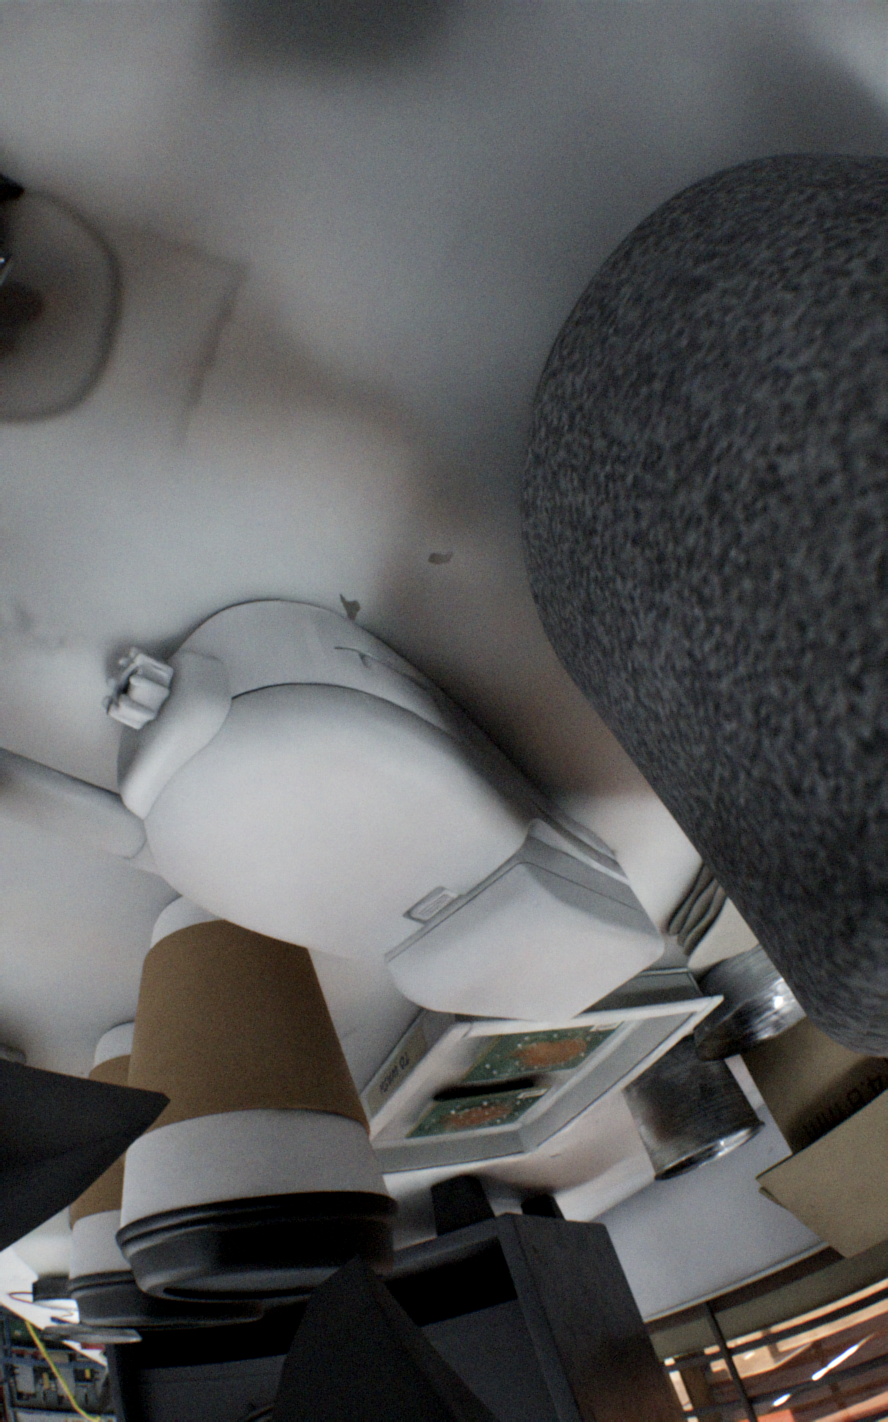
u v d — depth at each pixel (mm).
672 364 75
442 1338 366
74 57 70
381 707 124
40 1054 231
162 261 97
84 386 106
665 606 79
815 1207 312
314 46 79
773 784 64
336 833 127
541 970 161
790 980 75
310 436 123
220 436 119
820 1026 75
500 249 108
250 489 127
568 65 87
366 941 154
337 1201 119
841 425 53
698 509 71
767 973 291
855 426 51
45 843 168
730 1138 367
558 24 81
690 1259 651
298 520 133
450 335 117
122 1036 219
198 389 112
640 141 98
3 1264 460
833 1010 66
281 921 141
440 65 85
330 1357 60
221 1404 374
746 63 87
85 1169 56
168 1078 137
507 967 152
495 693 173
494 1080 329
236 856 124
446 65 85
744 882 78
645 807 218
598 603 97
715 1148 370
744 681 67
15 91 70
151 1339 460
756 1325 569
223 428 118
